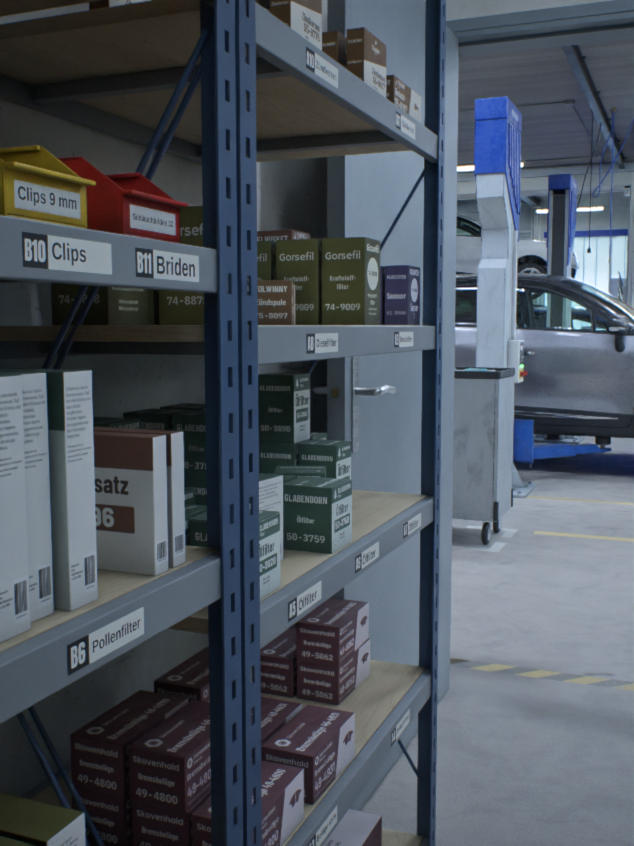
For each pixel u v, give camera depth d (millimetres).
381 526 1584
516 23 2775
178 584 924
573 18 2715
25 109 1363
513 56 7663
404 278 1702
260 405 1721
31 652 719
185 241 1256
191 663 1519
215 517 1044
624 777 2472
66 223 772
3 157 820
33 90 1318
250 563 1066
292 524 1408
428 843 1926
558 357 7307
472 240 15491
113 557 946
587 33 2761
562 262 9463
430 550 1885
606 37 2838
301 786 1311
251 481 1060
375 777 2393
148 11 1032
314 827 1302
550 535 5342
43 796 1384
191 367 1845
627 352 7117
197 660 1533
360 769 1478
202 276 945
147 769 1208
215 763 1076
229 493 1010
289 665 1748
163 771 1198
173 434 950
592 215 18951
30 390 769
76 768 1255
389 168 2301
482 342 6518
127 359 1636
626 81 8441
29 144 1374
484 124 6255
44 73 1257
